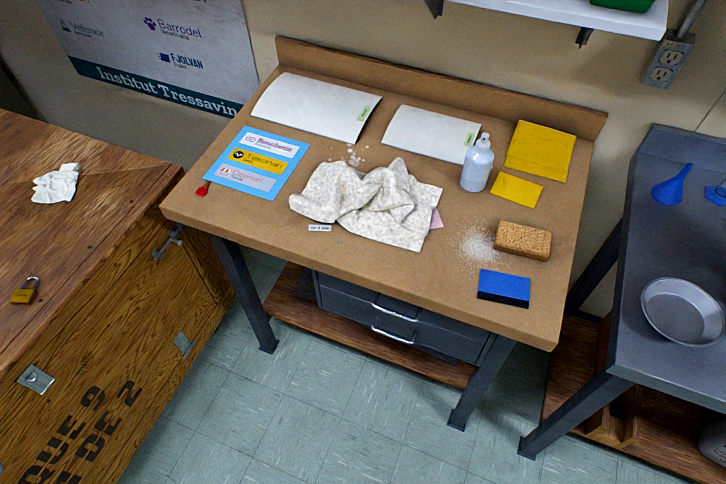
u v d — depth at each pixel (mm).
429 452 1613
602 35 1023
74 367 1134
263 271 2032
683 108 1078
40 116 2240
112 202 1203
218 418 1680
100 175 1257
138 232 1195
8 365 962
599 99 1134
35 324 1009
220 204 1082
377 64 1261
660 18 791
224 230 1048
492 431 1652
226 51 1461
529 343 923
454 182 1119
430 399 1716
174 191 1105
